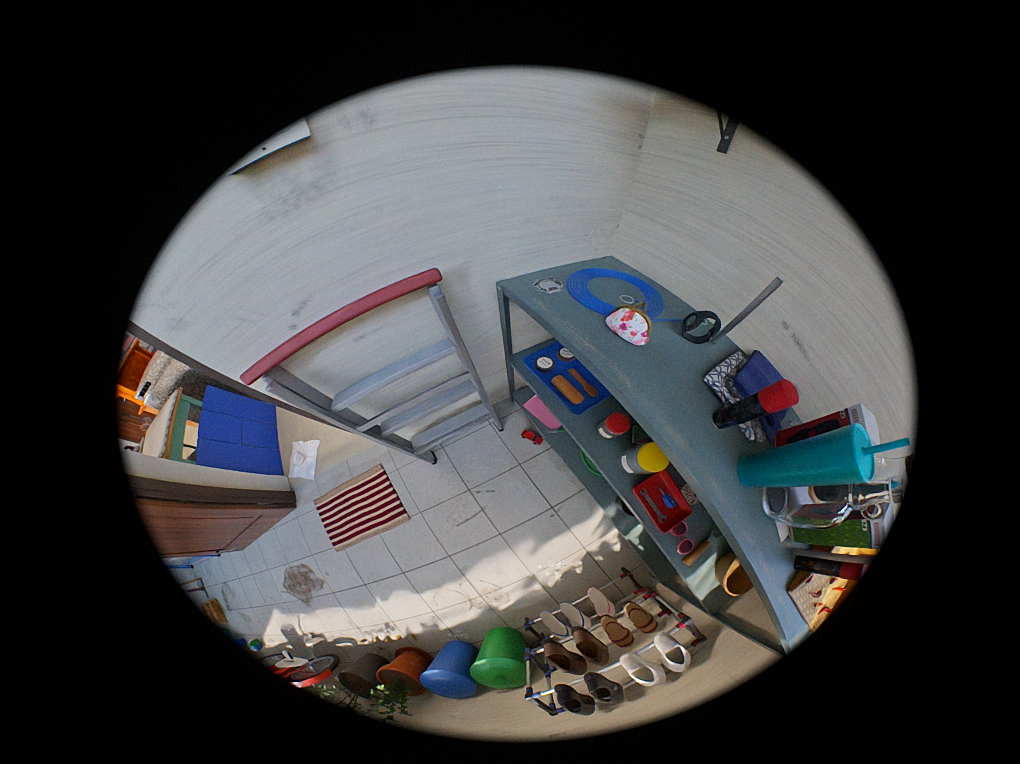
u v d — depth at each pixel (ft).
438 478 3.509
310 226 0.584
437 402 2.381
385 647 1.924
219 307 0.550
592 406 2.241
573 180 0.940
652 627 1.513
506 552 2.964
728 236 0.843
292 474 3.417
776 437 0.906
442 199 0.815
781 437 0.865
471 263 1.344
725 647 0.716
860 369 0.484
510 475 3.525
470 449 3.727
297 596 2.195
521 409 4.031
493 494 3.392
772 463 0.658
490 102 0.317
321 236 0.665
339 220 0.647
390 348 1.679
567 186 0.980
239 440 2.746
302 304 0.918
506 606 2.517
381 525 3.091
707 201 0.758
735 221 0.723
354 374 1.681
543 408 3.675
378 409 2.329
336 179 0.447
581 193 1.064
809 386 0.882
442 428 3.064
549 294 1.455
